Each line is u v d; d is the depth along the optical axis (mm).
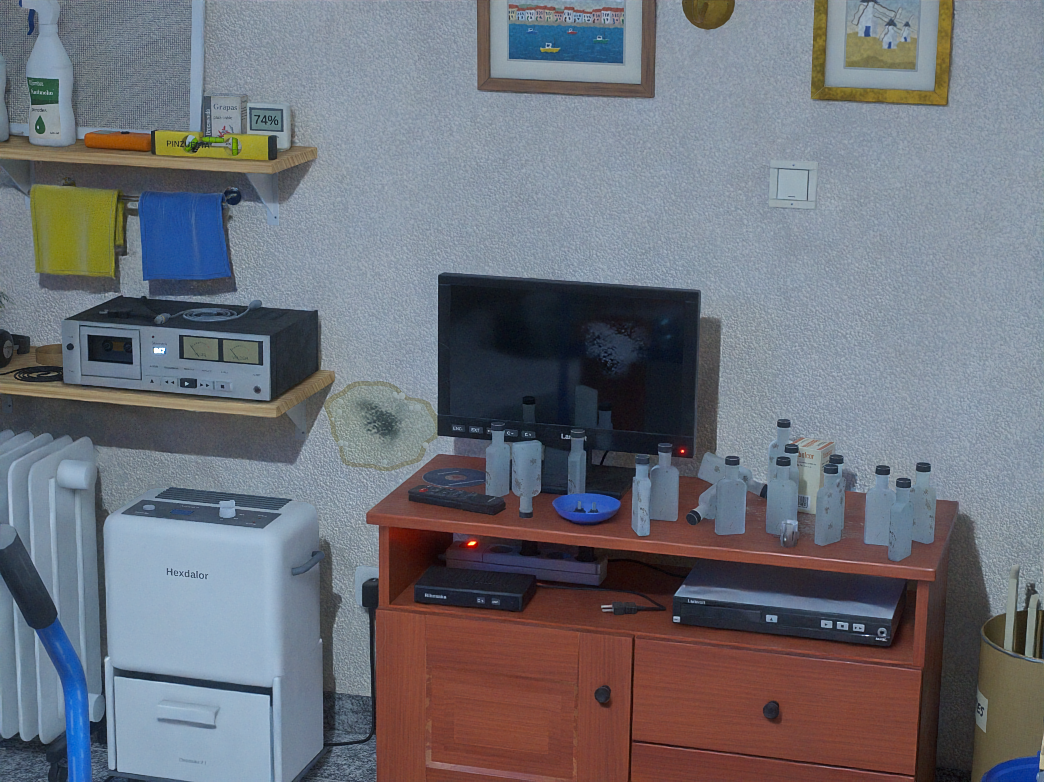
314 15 4002
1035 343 3778
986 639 3715
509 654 3692
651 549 3568
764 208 3854
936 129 3740
